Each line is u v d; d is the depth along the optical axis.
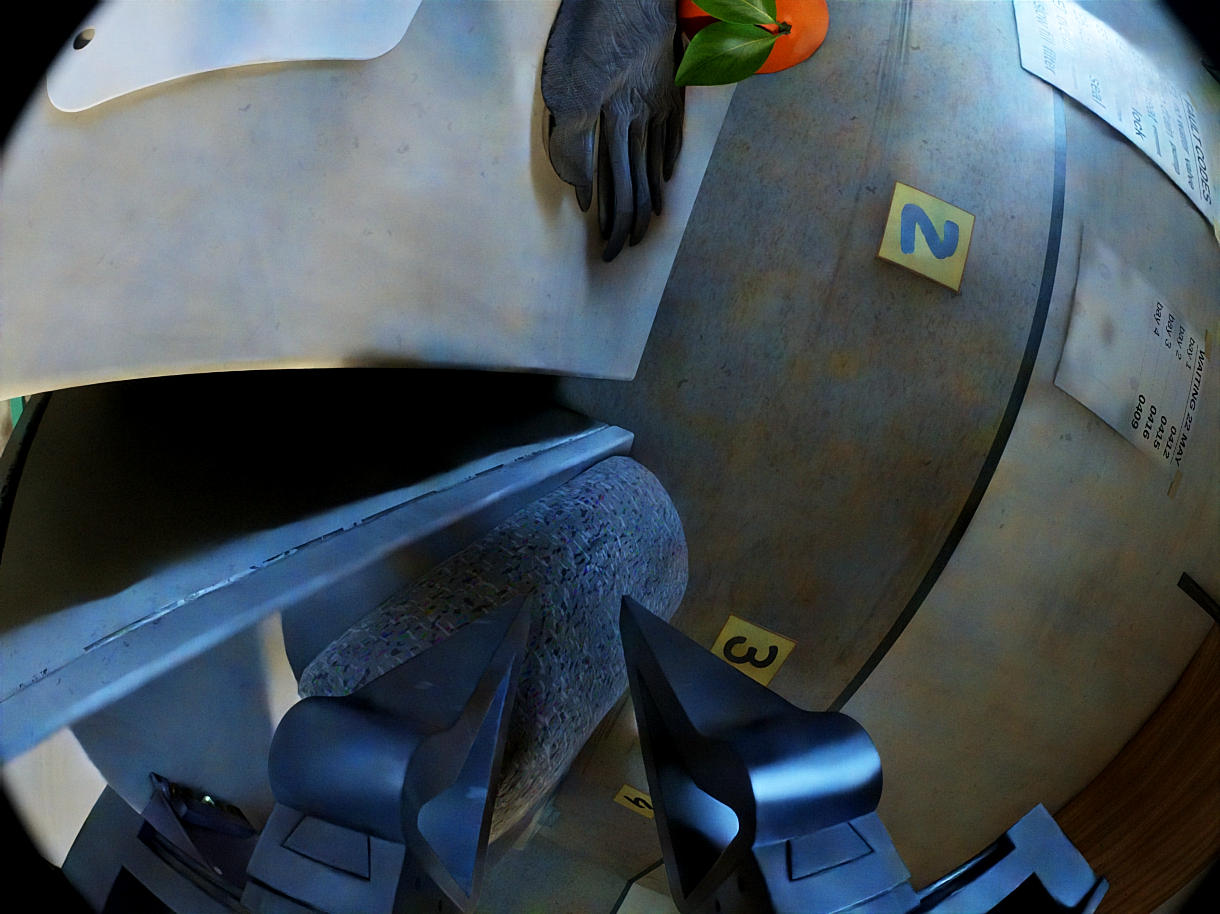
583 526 0.250
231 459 0.178
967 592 0.376
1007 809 0.363
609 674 0.234
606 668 0.232
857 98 0.297
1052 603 0.322
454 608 0.163
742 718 0.056
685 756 0.057
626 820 0.723
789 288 0.395
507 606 0.093
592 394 0.515
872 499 0.408
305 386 0.307
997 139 0.238
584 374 0.288
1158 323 0.183
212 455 0.172
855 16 0.248
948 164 0.280
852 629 0.445
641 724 0.082
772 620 0.486
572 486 0.283
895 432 0.383
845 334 0.383
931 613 0.399
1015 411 0.318
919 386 0.362
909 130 0.286
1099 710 0.279
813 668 0.476
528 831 0.601
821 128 0.328
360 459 0.233
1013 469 0.330
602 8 0.107
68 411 0.107
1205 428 0.156
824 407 0.410
